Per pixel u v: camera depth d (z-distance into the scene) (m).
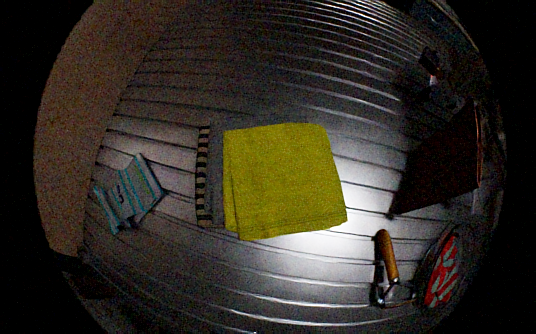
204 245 0.359
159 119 0.442
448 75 0.295
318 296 0.325
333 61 0.482
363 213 0.383
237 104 0.445
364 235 0.359
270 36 0.513
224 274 0.343
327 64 0.490
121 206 0.351
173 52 0.511
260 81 0.477
